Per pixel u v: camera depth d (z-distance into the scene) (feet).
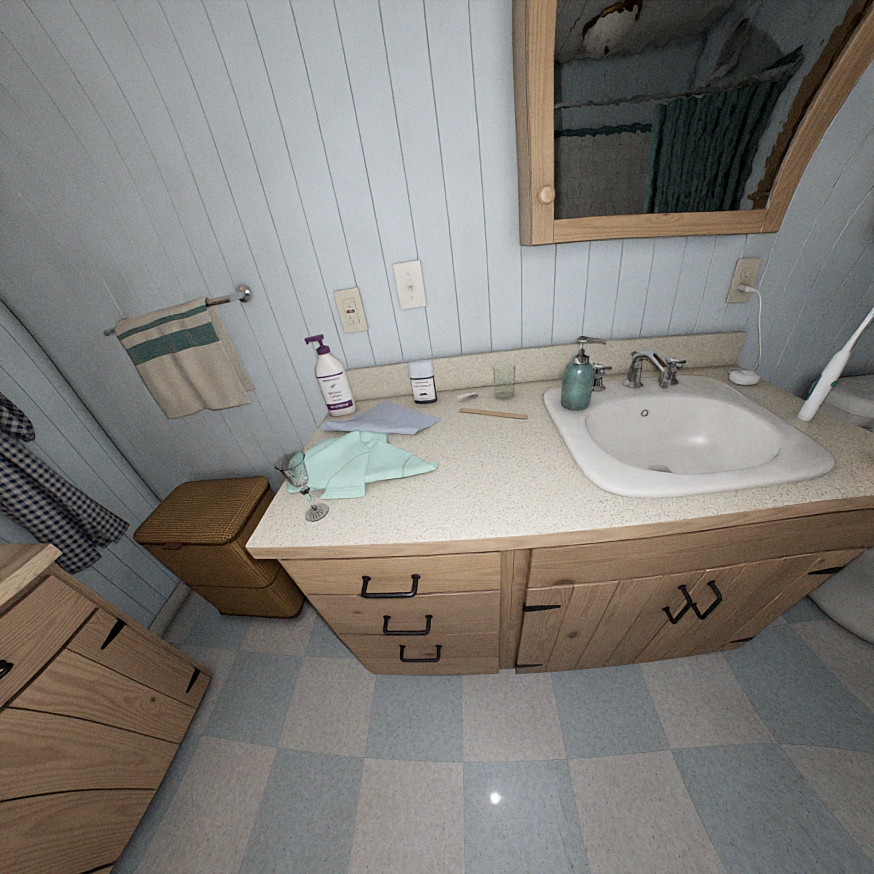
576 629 2.226
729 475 1.521
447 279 2.471
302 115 1.829
